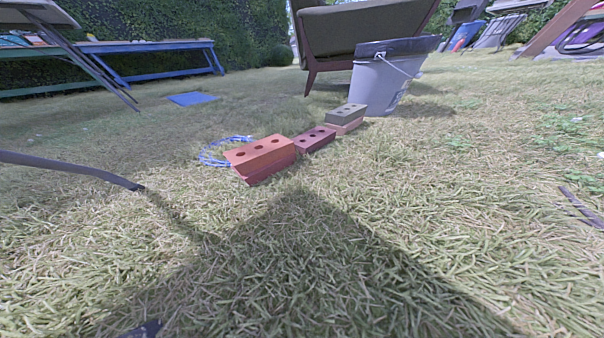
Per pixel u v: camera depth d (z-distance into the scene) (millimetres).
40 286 229
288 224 300
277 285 226
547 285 191
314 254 252
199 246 287
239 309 203
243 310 209
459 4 2769
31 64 2068
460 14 2831
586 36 2711
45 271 265
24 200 398
